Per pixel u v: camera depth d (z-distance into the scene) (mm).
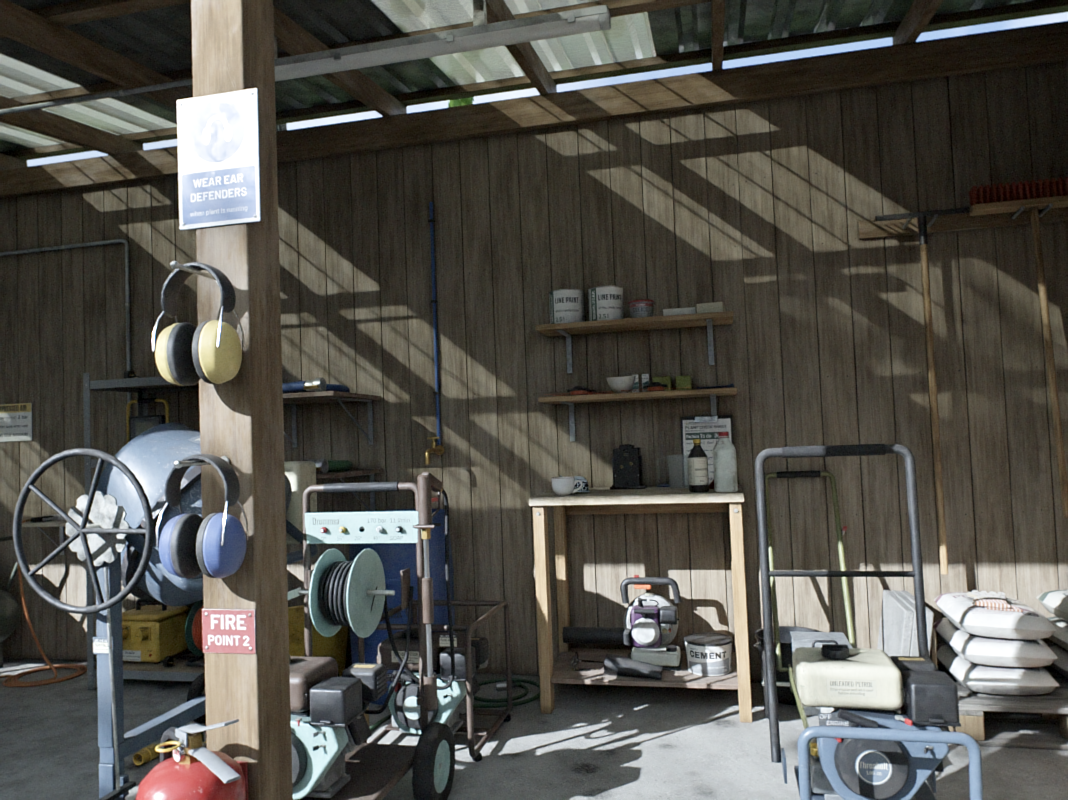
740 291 3540
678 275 3605
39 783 2705
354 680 2124
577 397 3431
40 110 3799
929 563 3327
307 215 4048
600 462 3660
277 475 1346
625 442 3637
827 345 3448
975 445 3300
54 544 4342
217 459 1219
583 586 3661
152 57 3390
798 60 3469
